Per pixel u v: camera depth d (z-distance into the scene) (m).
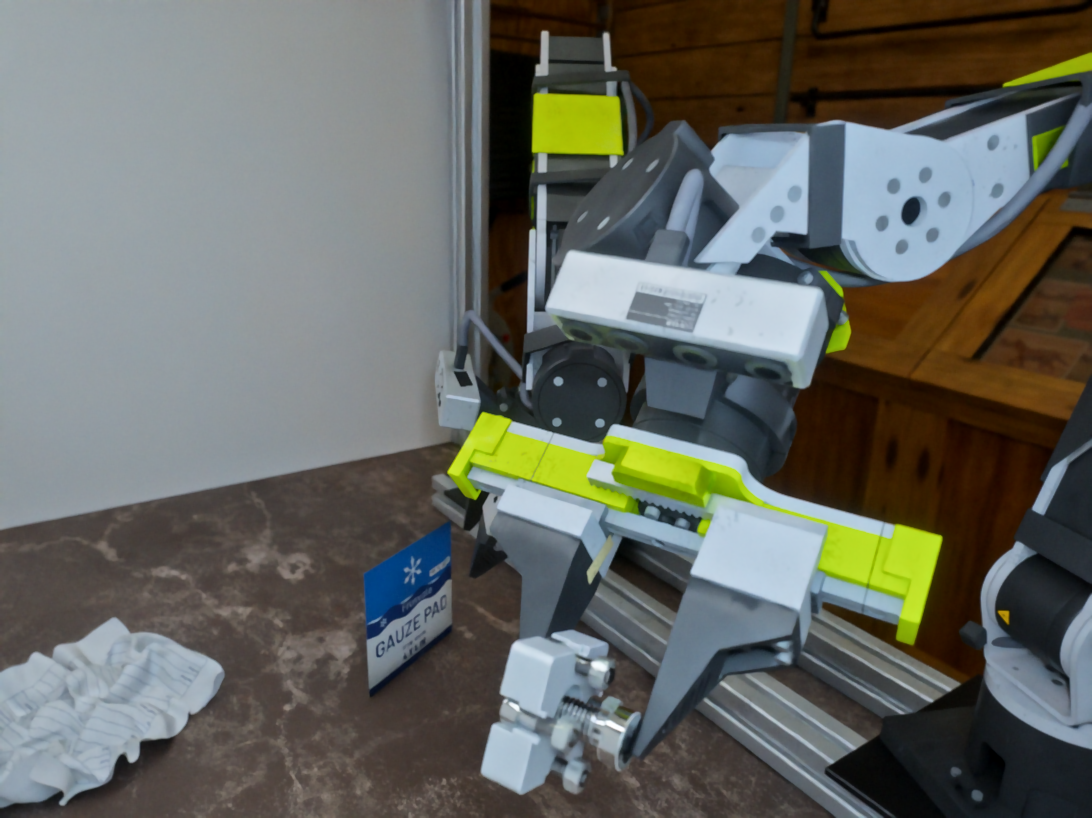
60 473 0.934
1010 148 0.327
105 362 0.929
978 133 0.322
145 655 0.640
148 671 0.642
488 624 0.762
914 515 1.980
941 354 1.884
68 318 0.896
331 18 0.966
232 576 0.832
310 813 0.542
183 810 0.542
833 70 2.826
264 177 0.972
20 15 0.802
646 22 3.548
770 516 0.287
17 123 0.824
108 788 0.558
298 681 0.674
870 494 2.075
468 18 1.020
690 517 0.307
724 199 0.315
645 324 0.269
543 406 0.534
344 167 1.023
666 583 0.843
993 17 2.314
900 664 0.654
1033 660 0.499
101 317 0.914
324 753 0.596
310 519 0.962
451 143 1.086
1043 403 1.667
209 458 1.026
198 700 0.640
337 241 1.044
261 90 0.944
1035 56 2.291
